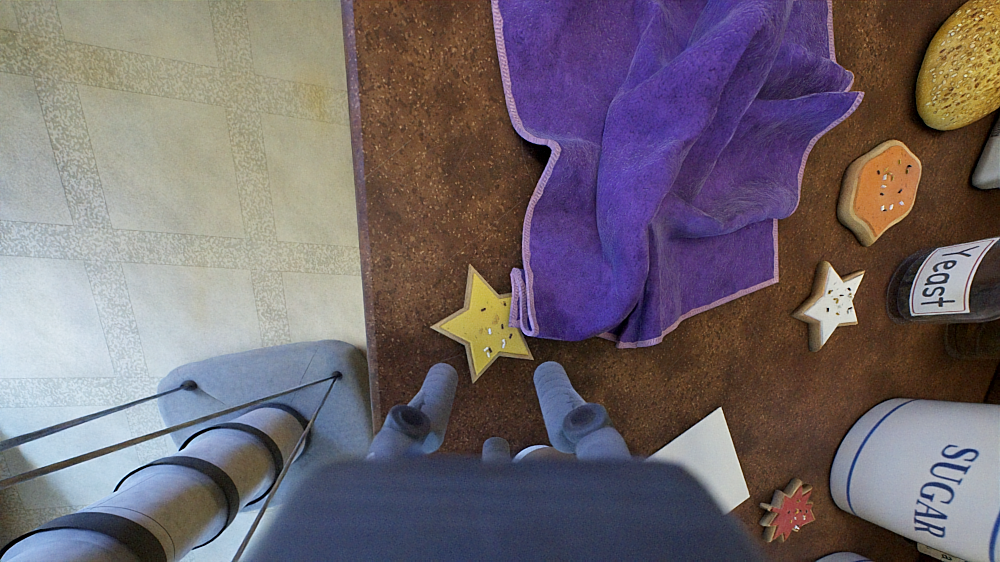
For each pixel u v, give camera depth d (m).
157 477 0.442
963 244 0.234
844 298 0.246
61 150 0.763
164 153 0.805
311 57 0.823
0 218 0.768
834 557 0.332
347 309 0.987
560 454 0.187
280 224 0.896
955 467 0.234
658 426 0.247
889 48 0.212
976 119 0.221
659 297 0.190
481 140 0.172
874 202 0.230
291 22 0.799
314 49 0.821
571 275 0.194
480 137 0.171
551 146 0.159
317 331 0.983
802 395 0.273
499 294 0.194
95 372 0.883
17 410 0.865
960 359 0.310
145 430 0.944
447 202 0.175
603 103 0.178
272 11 0.786
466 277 0.187
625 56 0.175
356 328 1.006
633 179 0.163
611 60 0.174
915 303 0.251
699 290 0.222
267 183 0.867
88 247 0.816
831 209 0.233
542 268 0.188
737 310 0.237
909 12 0.209
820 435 0.291
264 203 0.876
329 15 0.811
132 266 0.845
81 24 0.721
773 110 0.179
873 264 0.255
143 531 0.356
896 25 0.210
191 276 0.879
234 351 0.946
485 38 0.161
